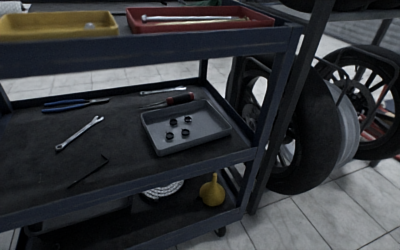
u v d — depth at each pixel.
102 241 0.696
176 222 0.758
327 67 1.168
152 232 0.727
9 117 0.697
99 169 0.552
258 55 0.803
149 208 0.794
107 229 0.726
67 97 0.778
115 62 0.333
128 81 1.964
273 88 0.503
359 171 1.258
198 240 0.905
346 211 1.049
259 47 0.418
